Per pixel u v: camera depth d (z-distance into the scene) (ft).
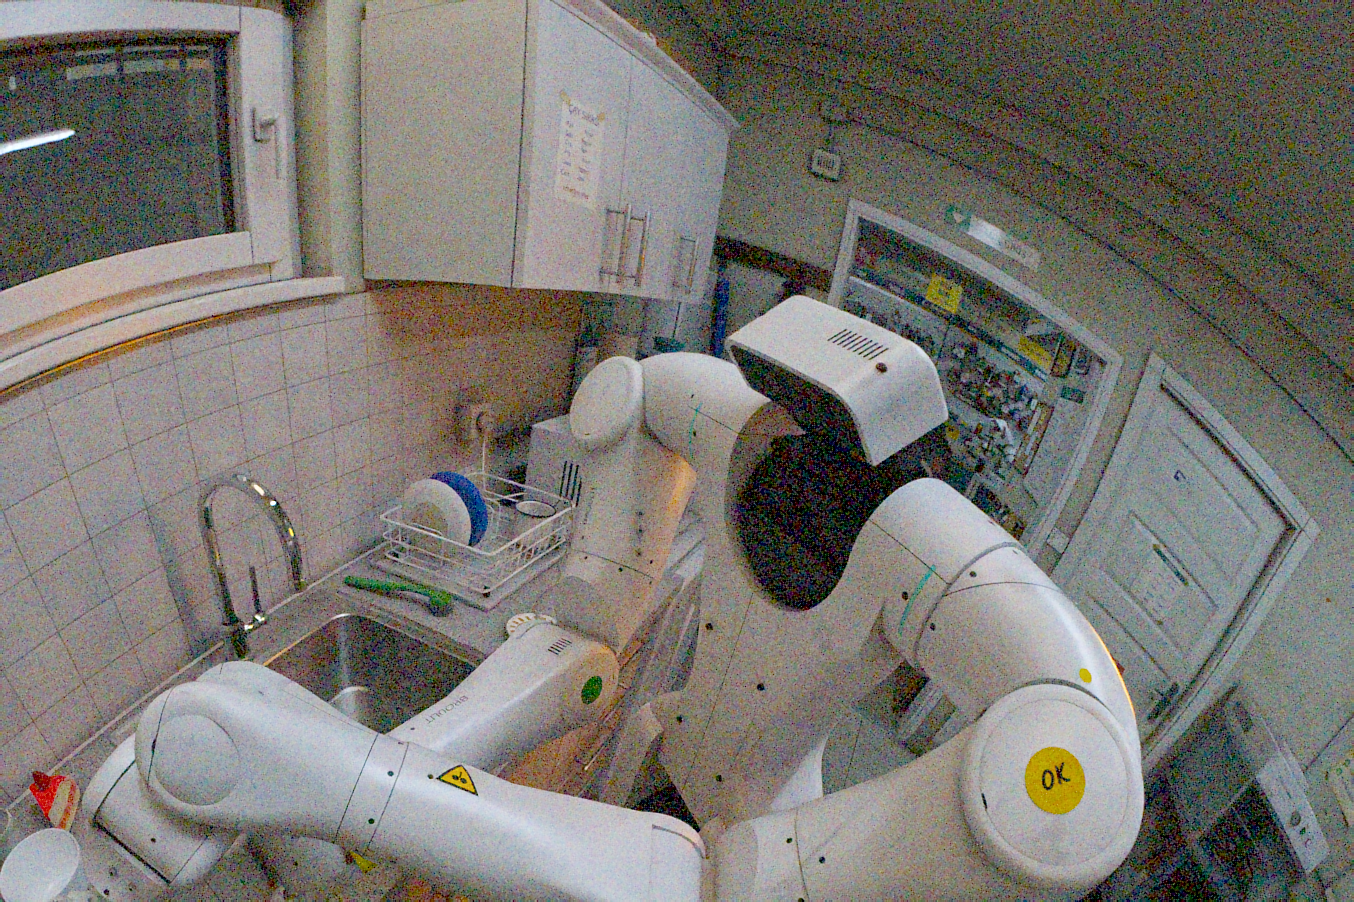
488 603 3.422
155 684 3.000
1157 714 3.639
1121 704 0.445
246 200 1.472
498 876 1.139
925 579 0.673
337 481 3.108
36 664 2.316
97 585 2.339
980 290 5.361
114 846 1.194
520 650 1.693
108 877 1.267
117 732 2.850
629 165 1.486
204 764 1.008
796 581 1.003
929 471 0.650
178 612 2.833
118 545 2.295
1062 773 0.509
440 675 3.328
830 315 0.560
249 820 1.076
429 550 3.492
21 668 2.260
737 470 1.017
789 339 0.625
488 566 3.664
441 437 3.520
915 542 0.669
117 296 1.543
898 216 1.911
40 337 1.447
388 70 0.873
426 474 3.671
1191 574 2.094
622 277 2.069
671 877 1.157
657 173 1.624
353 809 1.085
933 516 0.635
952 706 6.245
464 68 0.797
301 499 2.994
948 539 0.619
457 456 3.787
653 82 0.874
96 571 2.288
